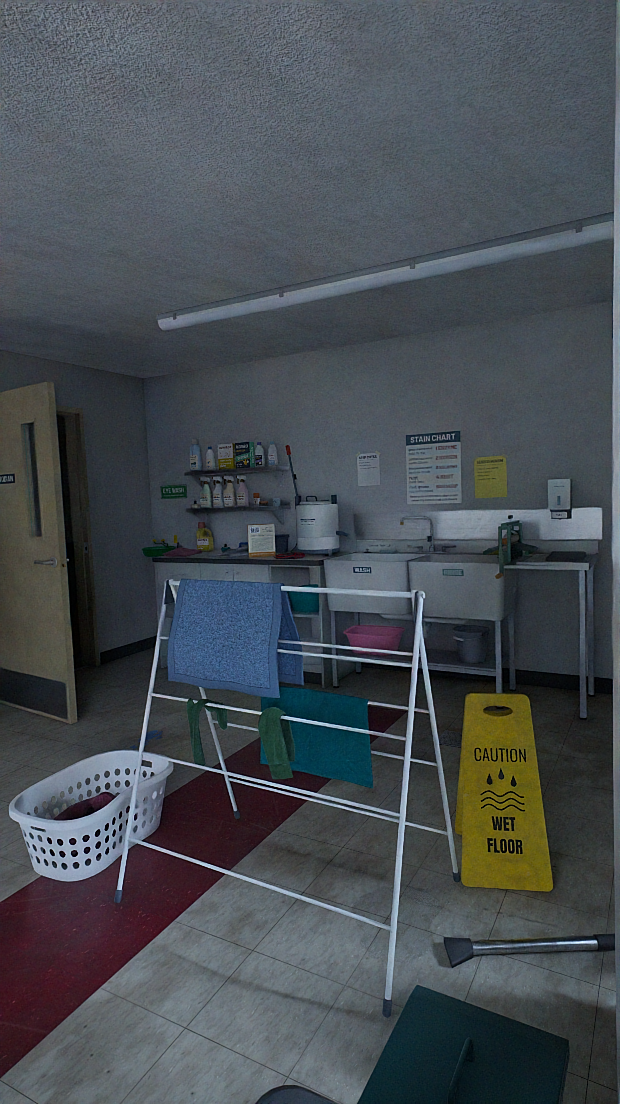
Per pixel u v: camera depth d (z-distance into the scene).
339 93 1.789
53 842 2.264
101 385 5.337
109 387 5.414
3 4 1.441
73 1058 1.576
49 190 2.277
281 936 1.969
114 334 4.232
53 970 1.870
